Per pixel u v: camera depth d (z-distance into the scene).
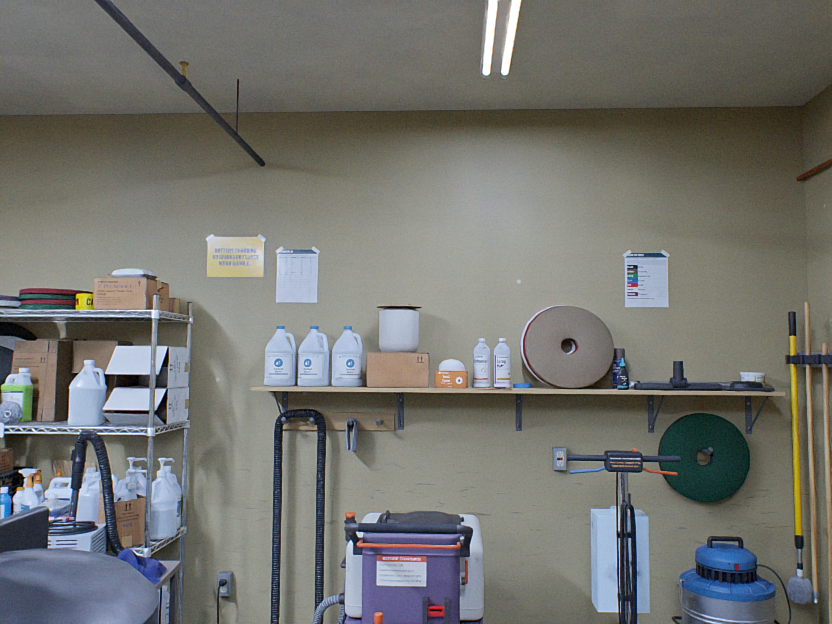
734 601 3.061
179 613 3.556
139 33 2.281
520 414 3.506
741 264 3.606
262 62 3.166
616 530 2.996
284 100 3.624
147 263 3.767
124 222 3.791
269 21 2.784
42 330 3.770
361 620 2.640
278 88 3.466
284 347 3.647
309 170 3.759
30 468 3.686
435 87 3.439
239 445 3.670
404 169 3.733
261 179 3.769
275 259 3.733
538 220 3.676
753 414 3.548
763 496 3.516
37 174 3.836
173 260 3.761
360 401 3.654
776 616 3.471
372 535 2.452
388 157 3.742
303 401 3.670
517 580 3.547
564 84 3.390
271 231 3.745
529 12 2.697
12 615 0.402
